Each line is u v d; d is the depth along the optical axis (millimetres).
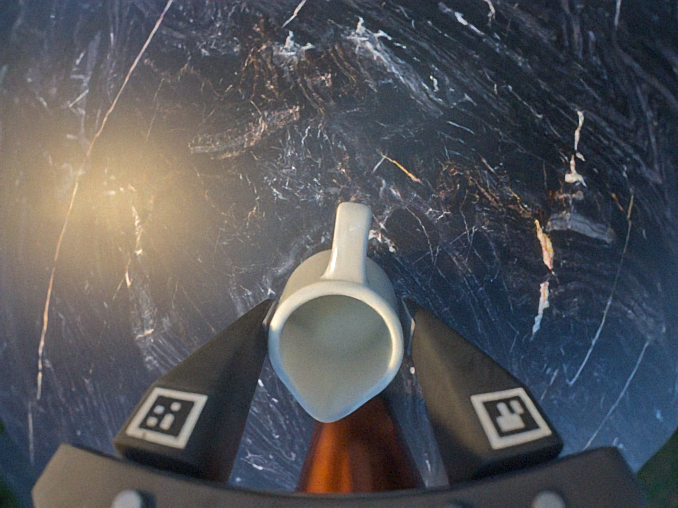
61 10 201
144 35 200
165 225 209
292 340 152
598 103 188
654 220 191
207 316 212
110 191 210
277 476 219
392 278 205
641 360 200
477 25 190
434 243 202
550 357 204
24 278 221
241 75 200
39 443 238
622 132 188
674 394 200
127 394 221
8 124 212
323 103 199
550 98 191
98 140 208
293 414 214
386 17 193
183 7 197
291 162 203
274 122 202
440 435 71
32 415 234
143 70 202
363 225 111
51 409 230
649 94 182
